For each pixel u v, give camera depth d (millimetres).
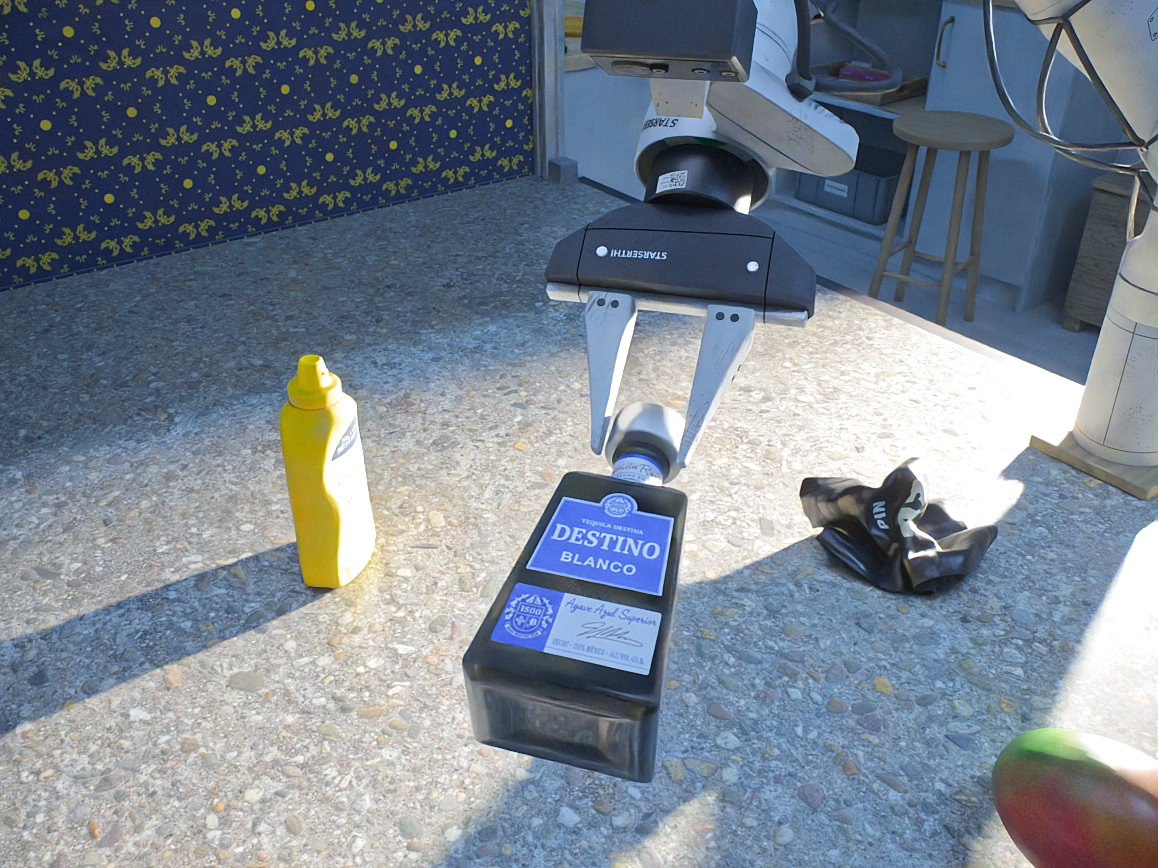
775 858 632
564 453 1027
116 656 785
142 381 1160
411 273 1423
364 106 1563
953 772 687
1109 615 819
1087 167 3090
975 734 715
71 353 1220
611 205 1659
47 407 1111
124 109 1369
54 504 956
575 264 536
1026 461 1010
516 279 1403
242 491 973
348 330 1270
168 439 1053
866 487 861
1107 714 730
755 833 647
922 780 682
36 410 1105
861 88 509
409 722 727
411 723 726
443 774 688
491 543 902
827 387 1140
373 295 1360
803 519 930
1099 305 2993
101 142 1370
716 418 1084
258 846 641
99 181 1389
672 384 1148
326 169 1570
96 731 721
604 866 628
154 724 727
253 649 791
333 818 658
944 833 647
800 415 1088
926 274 3472
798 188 3785
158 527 925
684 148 532
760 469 1001
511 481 985
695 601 836
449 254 1482
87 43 1311
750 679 761
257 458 1022
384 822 656
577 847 639
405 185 1661
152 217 1449
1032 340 3050
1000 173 3088
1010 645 790
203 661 780
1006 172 3072
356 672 769
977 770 689
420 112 1622
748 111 497
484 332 1263
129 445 1044
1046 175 2977
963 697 745
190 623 816
